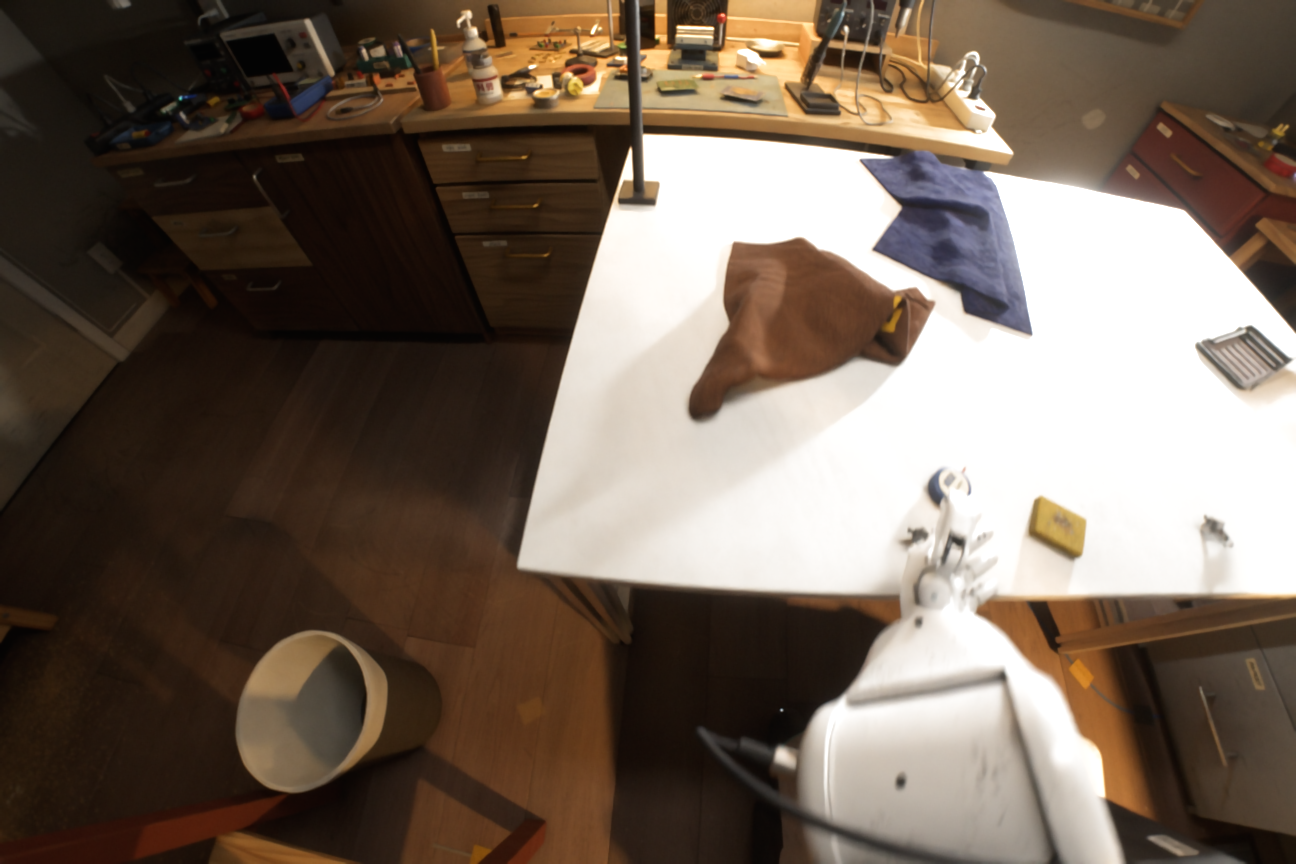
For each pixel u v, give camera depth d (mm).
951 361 530
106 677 938
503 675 1018
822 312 535
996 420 485
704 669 1036
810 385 507
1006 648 176
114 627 1009
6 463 1182
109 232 1446
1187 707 847
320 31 975
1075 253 670
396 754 816
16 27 1047
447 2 1102
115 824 440
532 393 1454
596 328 549
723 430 475
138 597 1058
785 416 485
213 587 1088
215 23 1015
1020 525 417
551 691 1003
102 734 867
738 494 438
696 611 1110
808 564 402
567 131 910
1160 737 896
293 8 1090
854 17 891
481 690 997
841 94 931
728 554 407
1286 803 624
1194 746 813
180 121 926
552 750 933
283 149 923
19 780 790
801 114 855
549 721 967
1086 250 677
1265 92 1016
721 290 586
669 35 1049
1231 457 457
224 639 1017
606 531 418
